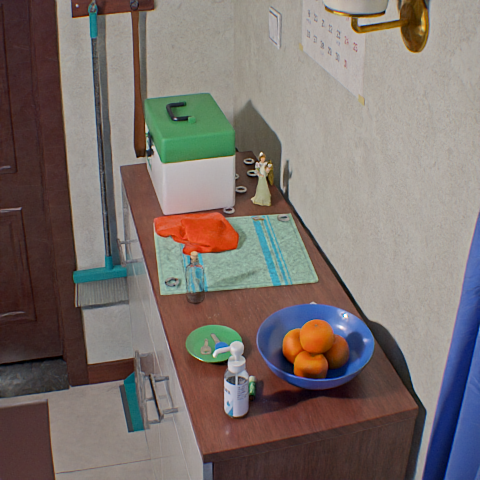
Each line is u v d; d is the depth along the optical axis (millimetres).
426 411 1315
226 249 1735
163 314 1544
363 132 1470
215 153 1857
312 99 1735
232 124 2514
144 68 2351
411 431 1330
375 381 1364
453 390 979
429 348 1284
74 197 2478
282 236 1803
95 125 2390
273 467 1274
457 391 982
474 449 957
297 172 1907
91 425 2616
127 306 2711
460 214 1133
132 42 2304
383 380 1366
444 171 1168
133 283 2107
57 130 2351
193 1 2297
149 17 2283
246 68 2272
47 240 2704
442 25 1108
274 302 1581
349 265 1626
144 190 2018
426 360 1300
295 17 1778
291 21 1811
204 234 1730
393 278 1408
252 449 1236
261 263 1701
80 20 2229
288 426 1268
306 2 1687
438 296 1234
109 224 2554
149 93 2392
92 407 2697
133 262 1919
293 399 1326
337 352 1362
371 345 1363
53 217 2475
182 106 1992
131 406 2701
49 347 2900
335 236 1691
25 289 2764
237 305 1572
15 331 2830
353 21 1160
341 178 1616
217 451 1219
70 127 2370
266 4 1994
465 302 921
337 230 1675
